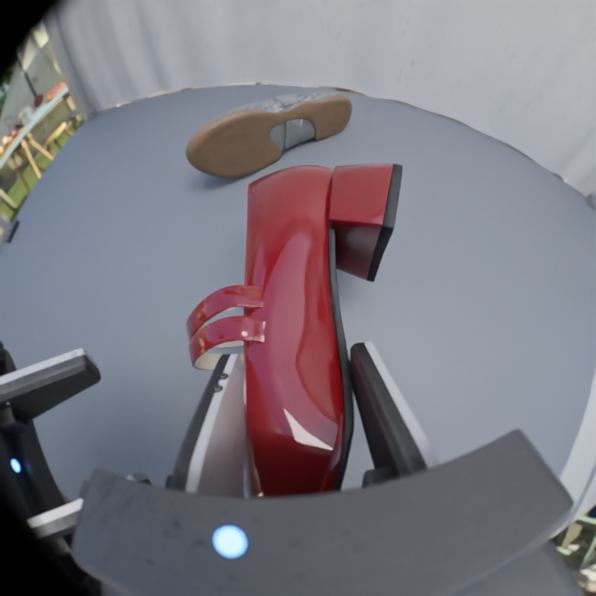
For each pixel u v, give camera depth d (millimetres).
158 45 218
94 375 57
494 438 195
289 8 215
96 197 221
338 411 80
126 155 257
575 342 258
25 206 176
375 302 231
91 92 241
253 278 99
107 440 127
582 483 170
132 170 247
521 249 297
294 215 110
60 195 208
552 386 226
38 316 139
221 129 184
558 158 395
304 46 294
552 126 334
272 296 95
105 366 156
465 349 227
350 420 75
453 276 257
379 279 240
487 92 328
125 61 214
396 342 220
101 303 177
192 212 236
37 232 173
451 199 304
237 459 58
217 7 185
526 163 416
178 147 273
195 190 248
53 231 185
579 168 396
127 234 212
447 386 211
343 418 77
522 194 355
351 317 222
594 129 277
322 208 116
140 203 229
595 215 439
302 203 113
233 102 331
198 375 179
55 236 183
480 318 243
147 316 187
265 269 100
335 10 228
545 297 274
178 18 179
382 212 107
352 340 214
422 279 249
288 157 286
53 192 206
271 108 215
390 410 58
